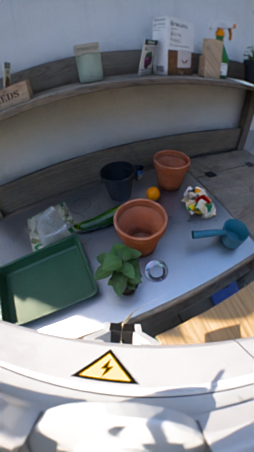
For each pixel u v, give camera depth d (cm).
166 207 63.4
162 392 5.6
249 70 47.1
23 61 34.2
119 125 64.5
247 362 6.7
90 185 73.8
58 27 30.3
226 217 59.3
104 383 5.7
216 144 84.7
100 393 5.3
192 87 60.6
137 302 43.7
